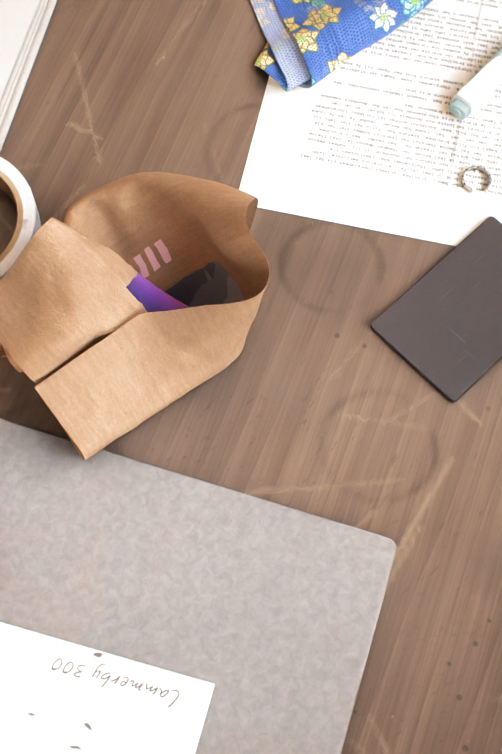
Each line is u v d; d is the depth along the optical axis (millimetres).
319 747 550
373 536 590
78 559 585
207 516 594
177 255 631
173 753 549
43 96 702
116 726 553
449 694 566
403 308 643
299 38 700
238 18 725
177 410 623
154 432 618
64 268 572
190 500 597
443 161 684
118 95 702
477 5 728
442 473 610
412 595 585
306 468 611
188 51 715
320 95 702
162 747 550
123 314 583
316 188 676
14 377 630
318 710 557
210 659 566
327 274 655
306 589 580
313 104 699
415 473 610
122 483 601
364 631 572
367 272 656
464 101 686
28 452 607
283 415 622
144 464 605
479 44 717
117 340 581
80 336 573
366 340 639
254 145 688
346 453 614
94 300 575
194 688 560
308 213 670
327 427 619
